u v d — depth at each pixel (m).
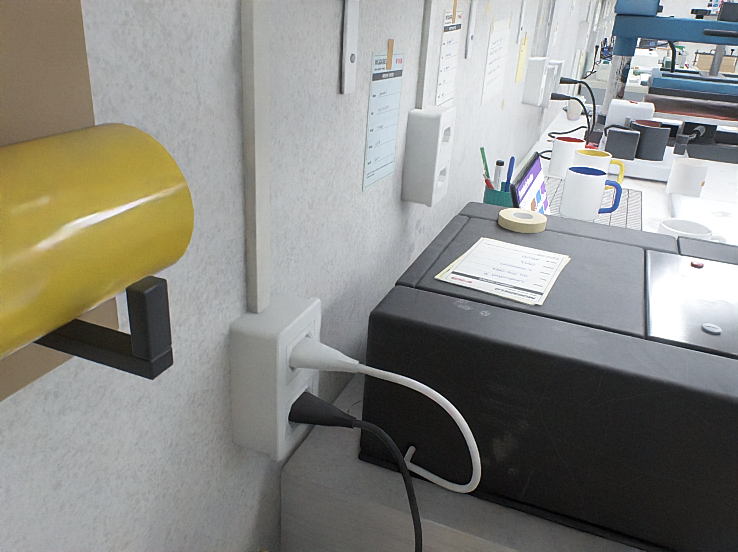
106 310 0.309
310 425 0.665
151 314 0.206
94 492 0.360
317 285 0.604
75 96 0.265
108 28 0.299
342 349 0.710
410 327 0.541
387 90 0.669
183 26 0.349
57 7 0.248
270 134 0.462
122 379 0.363
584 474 0.530
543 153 1.942
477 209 0.835
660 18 2.033
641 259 0.706
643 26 2.058
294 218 0.528
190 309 0.412
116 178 0.219
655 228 1.345
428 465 0.589
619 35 2.095
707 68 5.815
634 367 0.493
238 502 0.540
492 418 0.543
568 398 0.509
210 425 0.468
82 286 0.205
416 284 0.613
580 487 0.536
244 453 0.532
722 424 0.470
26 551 0.320
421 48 0.746
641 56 4.299
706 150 1.986
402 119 0.740
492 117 1.274
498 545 0.541
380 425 0.592
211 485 0.489
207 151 0.394
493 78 1.192
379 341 0.557
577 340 0.527
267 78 0.423
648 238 0.771
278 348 0.453
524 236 0.751
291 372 0.484
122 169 0.223
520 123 1.667
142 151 0.236
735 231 1.290
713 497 0.494
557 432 0.525
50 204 0.194
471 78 1.028
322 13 0.499
